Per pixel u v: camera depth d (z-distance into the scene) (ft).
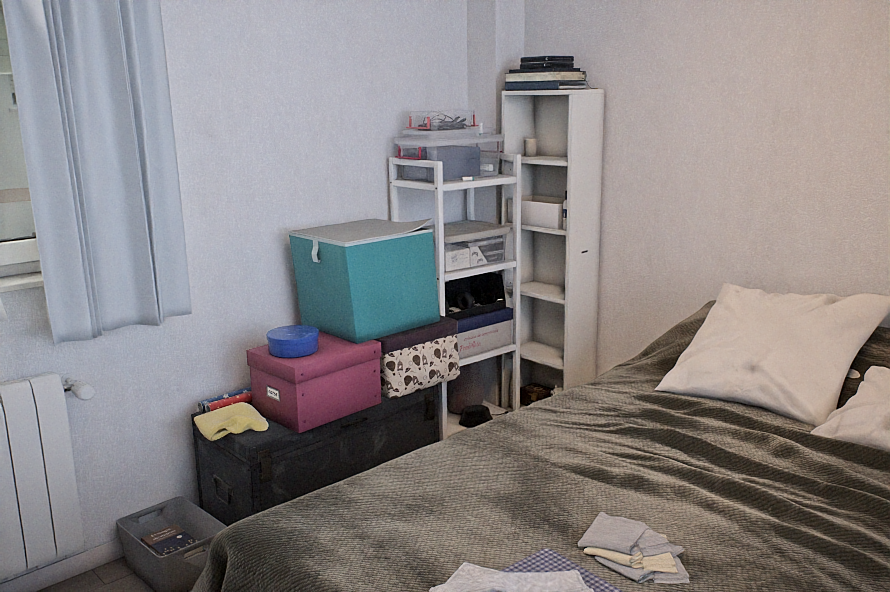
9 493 7.660
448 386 11.361
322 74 9.628
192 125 8.654
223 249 9.135
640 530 5.400
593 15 10.182
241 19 8.832
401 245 9.051
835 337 7.568
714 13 9.027
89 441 8.481
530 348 11.476
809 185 8.593
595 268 10.700
